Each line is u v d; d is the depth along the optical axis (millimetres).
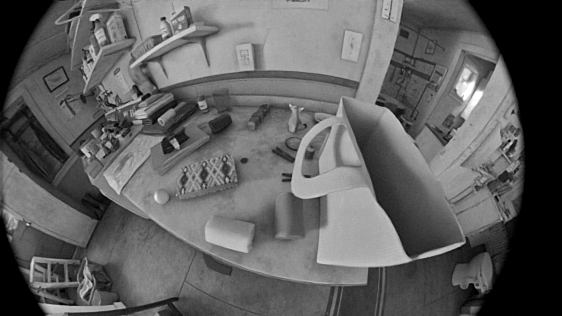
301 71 434
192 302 587
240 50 394
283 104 563
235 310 574
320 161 323
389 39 190
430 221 62
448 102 634
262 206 274
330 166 253
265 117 528
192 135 438
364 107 188
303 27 294
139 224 1028
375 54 257
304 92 502
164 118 498
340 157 211
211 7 269
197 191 283
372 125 212
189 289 663
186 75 554
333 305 522
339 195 185
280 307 583
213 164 325
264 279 746
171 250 883
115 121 816
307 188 137
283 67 442
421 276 374
